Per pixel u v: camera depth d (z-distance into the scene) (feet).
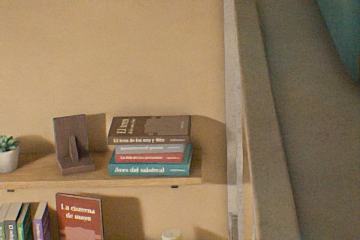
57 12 9.322
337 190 2.856
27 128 9.774
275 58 4.022
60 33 9.398
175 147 9.178
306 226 2.658
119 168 9.255
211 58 9.450
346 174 2.956
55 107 9.682
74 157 9.417
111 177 9.239
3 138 9.420
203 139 9.766
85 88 9.599
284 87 3.693
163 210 10.071
